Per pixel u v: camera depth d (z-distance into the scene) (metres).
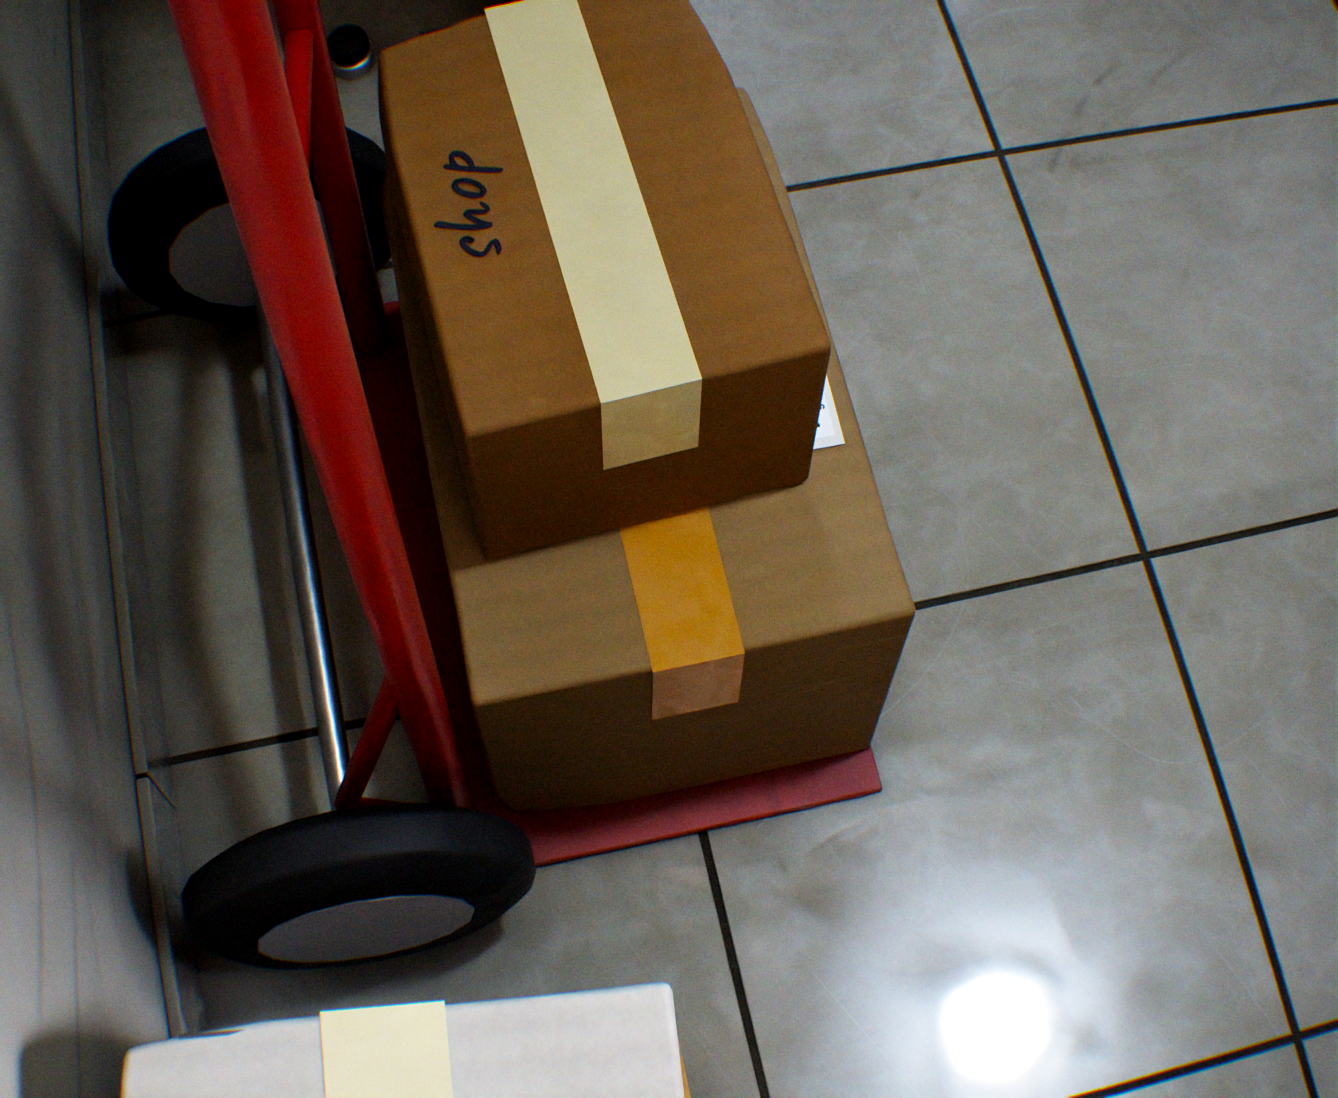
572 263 0.893
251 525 1.245
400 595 0.795
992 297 1.315
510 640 0.966
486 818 0.998
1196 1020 1.105
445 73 0.943
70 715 0.966
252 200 0.530
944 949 1.126
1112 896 1.138
